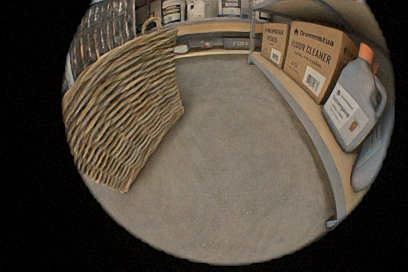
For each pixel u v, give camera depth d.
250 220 0.129
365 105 0.091
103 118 0.101
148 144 0.258
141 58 0.182
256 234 0.085
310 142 0.304
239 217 0.140
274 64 0.644
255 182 0.223
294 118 0.409
